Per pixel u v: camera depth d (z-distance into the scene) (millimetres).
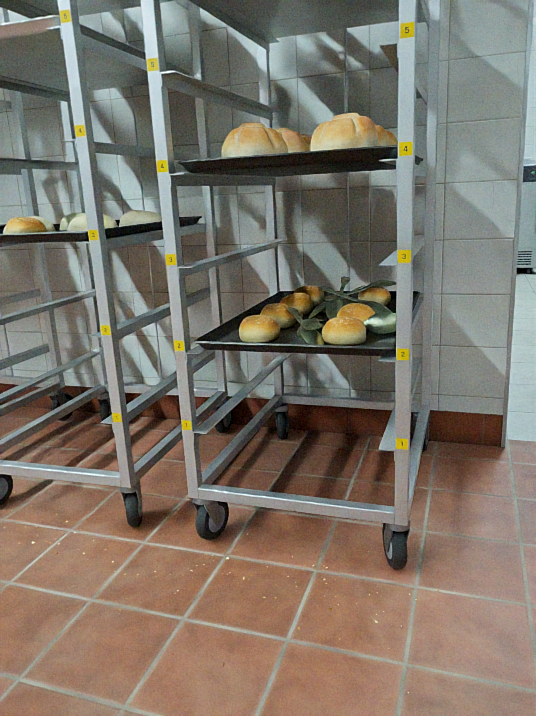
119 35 1738
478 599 1086
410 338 1011
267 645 1001
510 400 2064
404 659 957
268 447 1783
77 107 1100
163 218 1097
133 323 1348
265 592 1135
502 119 1480
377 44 1525
